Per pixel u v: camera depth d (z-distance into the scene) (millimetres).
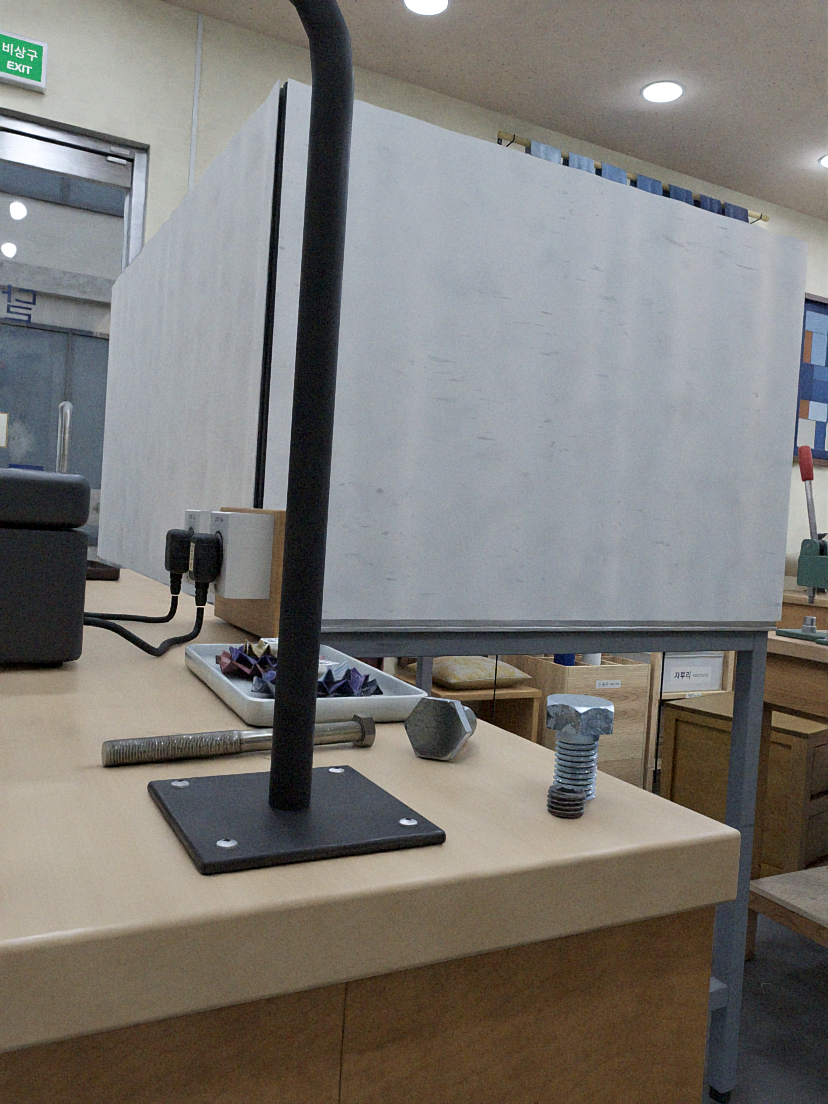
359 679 529
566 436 1322
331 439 333
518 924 304
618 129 3566
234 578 754
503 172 1247
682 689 3552
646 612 1416
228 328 1255
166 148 2896
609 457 1364
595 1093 335
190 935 250
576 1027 329
